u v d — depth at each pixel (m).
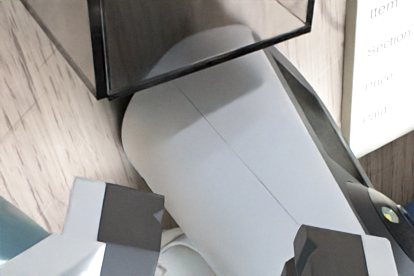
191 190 0.348
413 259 0.320
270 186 0.324
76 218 0.131
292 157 0.324
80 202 0.135
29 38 0.339
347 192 0.323
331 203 0.311
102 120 0.386
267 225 0.321
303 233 0.145
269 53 0.359
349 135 0.472
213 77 0.353
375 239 0.146
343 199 0.312
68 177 0.398
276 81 0.341
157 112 0.365
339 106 0.464
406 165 0.536
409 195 0.561
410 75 0.462
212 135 0.346
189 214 0.352
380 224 0.316
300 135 0.327
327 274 0.136
